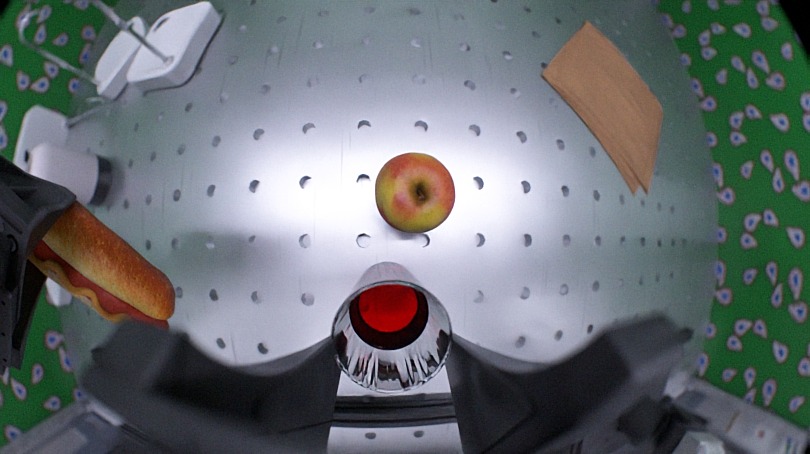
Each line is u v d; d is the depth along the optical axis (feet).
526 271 0.749
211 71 0.657
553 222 0.746
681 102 0.766
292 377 0.218
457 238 0.732
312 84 0.720
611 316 0.782
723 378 0.602
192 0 0.610
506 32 0.702
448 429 0.768
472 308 0.746
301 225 0.709
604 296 0.774
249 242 0.712
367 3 0.672
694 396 3.170
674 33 0.698
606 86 0.718
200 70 0.671
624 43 0.727
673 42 0.747
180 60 0.549
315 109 0.691
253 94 0.676
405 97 0.702
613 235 0.763
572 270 0.759
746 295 0.544
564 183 0.741
